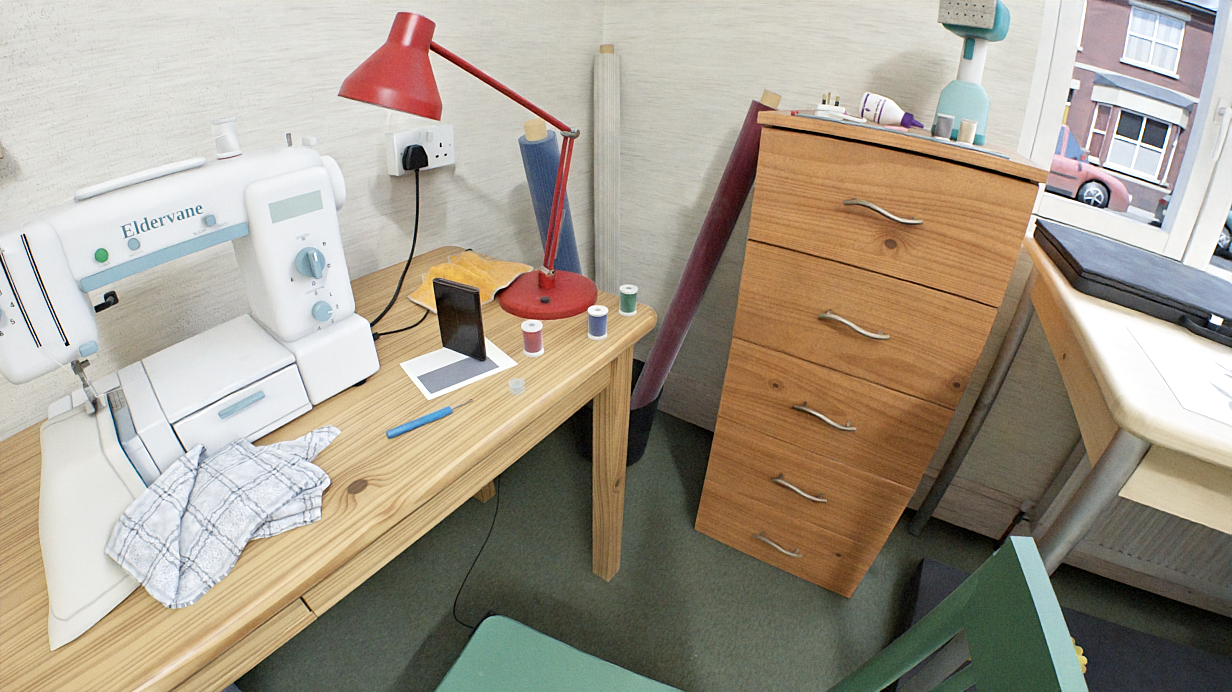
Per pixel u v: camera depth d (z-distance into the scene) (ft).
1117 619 2.837
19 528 0.975
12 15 0.979
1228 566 2.261
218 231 1.330
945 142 2.043
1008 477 3.668
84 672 0.700
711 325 4.917
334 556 1.227
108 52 1.394
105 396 1.241
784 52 3.484
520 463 4.840
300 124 2.355
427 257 3.223
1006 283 2.104
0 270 0.755
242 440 1.430
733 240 4.419
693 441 5.232
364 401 1.838
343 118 2.566
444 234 3.531
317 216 1.601
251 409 1.486
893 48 3.026
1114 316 1.627
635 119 4.465
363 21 2.427
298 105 2.304
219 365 1.500
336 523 1.307
